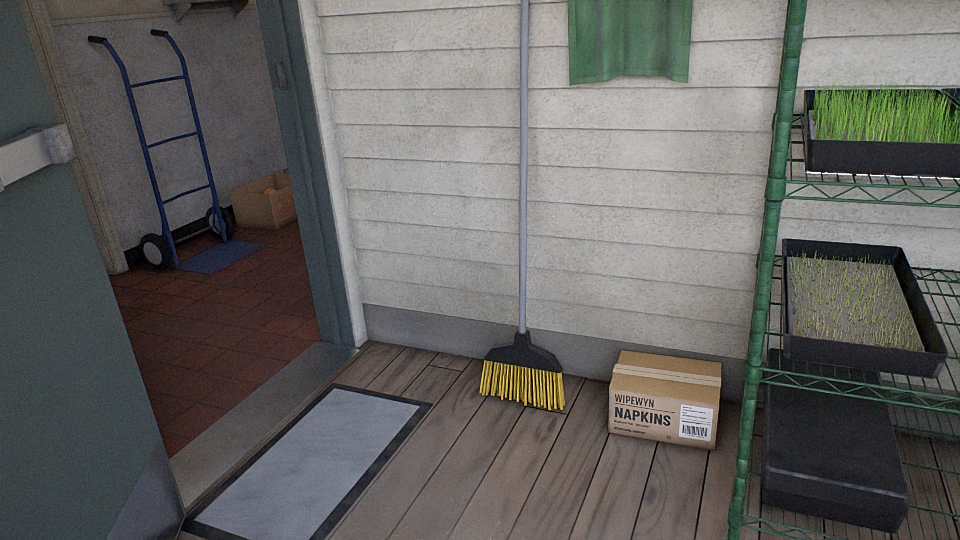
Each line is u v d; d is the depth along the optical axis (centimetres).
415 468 181.9
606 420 195.8
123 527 136.3
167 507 158.1
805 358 125.1
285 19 200.3
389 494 173.1
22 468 106.6
